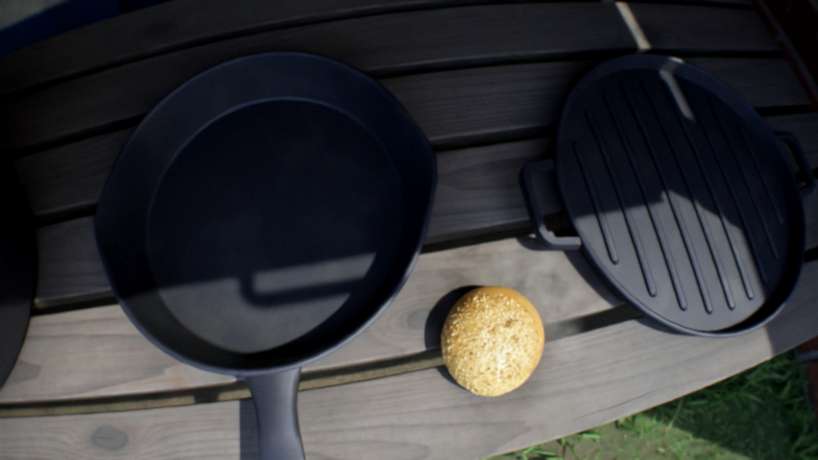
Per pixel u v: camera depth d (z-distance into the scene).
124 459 0.280
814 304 0.345
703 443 0.537
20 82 0.399
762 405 0.556
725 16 0.477
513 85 0.410
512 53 0.425
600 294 0.342
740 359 0.326
